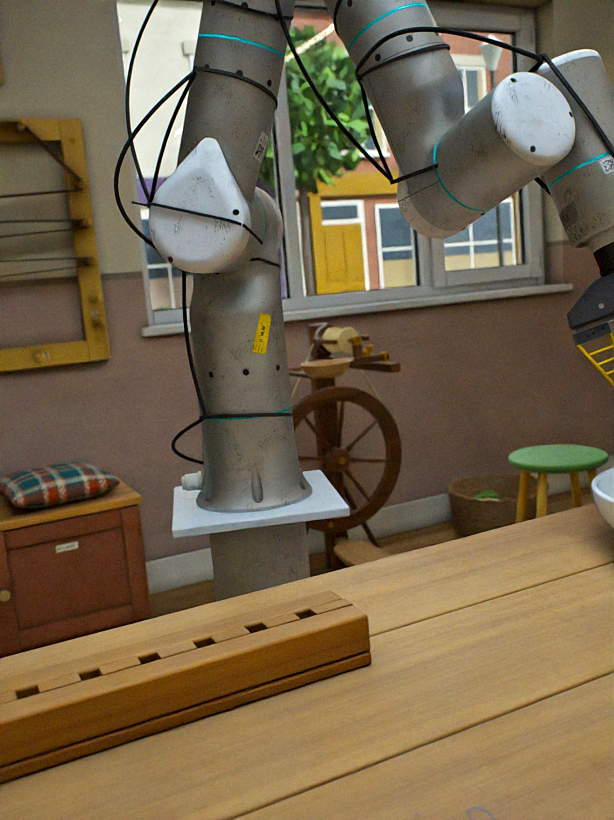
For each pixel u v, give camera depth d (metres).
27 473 2.507
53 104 2.624
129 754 0.579
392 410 3.317
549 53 3.522
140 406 2.853
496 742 0.555
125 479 2.857
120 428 2.830
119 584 2.494
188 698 0.610
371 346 2.566
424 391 3.377
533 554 0.905
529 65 3.554
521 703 0.602
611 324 3.802
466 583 0.839
